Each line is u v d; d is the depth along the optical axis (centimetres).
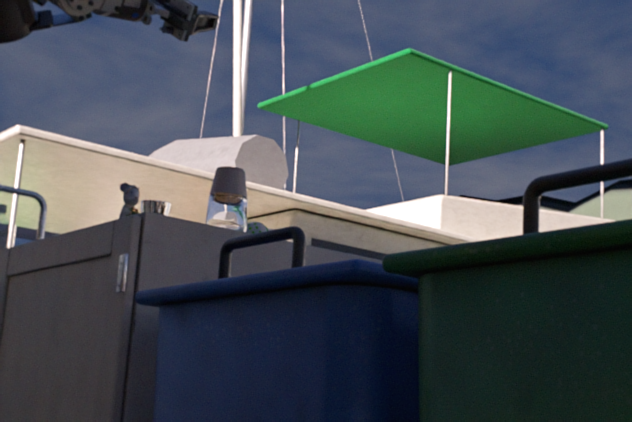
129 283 133.4
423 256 86.3
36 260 156.7
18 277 162.4
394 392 95.7
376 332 95.7
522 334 78.2
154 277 135.5
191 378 114.0
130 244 134.3
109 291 136.0
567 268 75.9
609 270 73.0
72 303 145.5
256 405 103.7
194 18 123.1
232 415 106.7
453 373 83.2
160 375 119.4
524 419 76.9
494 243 80.4
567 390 74.3
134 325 132.7
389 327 96.3
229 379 108.1
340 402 94.6
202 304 114.6
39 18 121.2
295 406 98.7
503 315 80.0
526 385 77.2
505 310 79.9
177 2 123.9
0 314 163.9
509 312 79.6
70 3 115.9
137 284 133.9
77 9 116.9
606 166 77.4
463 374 82.3
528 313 78.1
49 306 151.3
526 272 78.8
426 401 85.4
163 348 119.7
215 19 129.2
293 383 99.5
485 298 81.7
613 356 71.7
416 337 98.3
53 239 153.3
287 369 100.6
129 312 132.9
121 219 137.1
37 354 151.5
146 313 134.0
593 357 72.9
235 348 108.1
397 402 95.8
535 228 82.2
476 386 81.1
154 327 134.5
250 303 107.2
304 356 98.8
